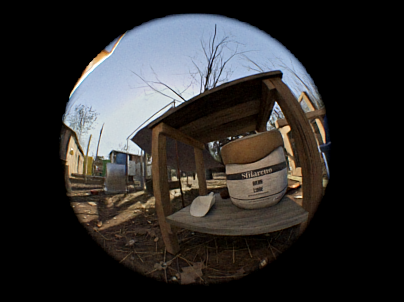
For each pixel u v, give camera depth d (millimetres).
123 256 97
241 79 159
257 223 116
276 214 113
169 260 141
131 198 962
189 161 1676
